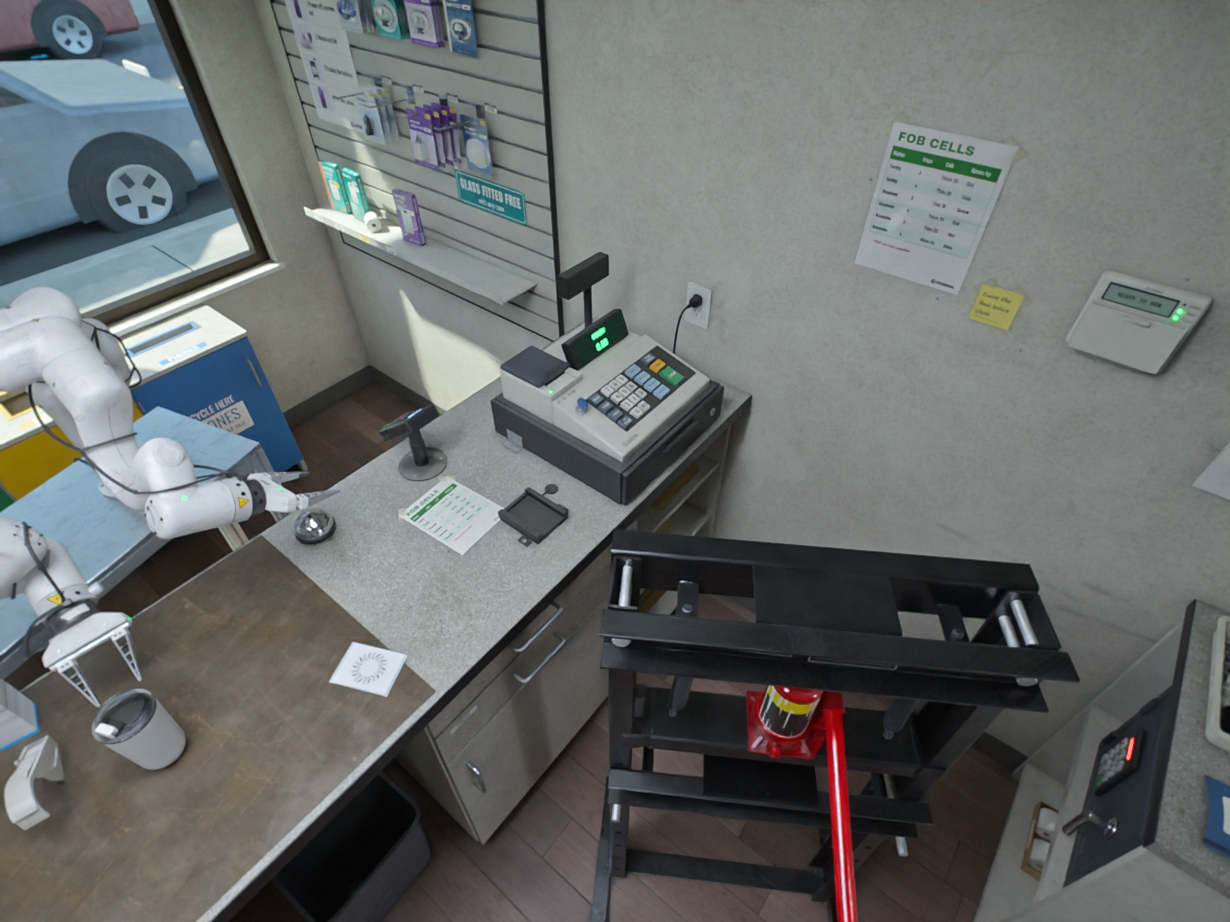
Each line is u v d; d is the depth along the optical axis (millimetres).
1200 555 1276
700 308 1717
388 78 1967
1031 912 1317
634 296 1851
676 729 1115
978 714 941
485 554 1375
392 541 1400
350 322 3059
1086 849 1314
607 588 1627
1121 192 1047
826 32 1185
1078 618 1523
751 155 1403
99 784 1040
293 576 1332
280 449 2683
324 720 1116
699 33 1329
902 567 897
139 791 1033
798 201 1393
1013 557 1542
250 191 2461
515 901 1705
